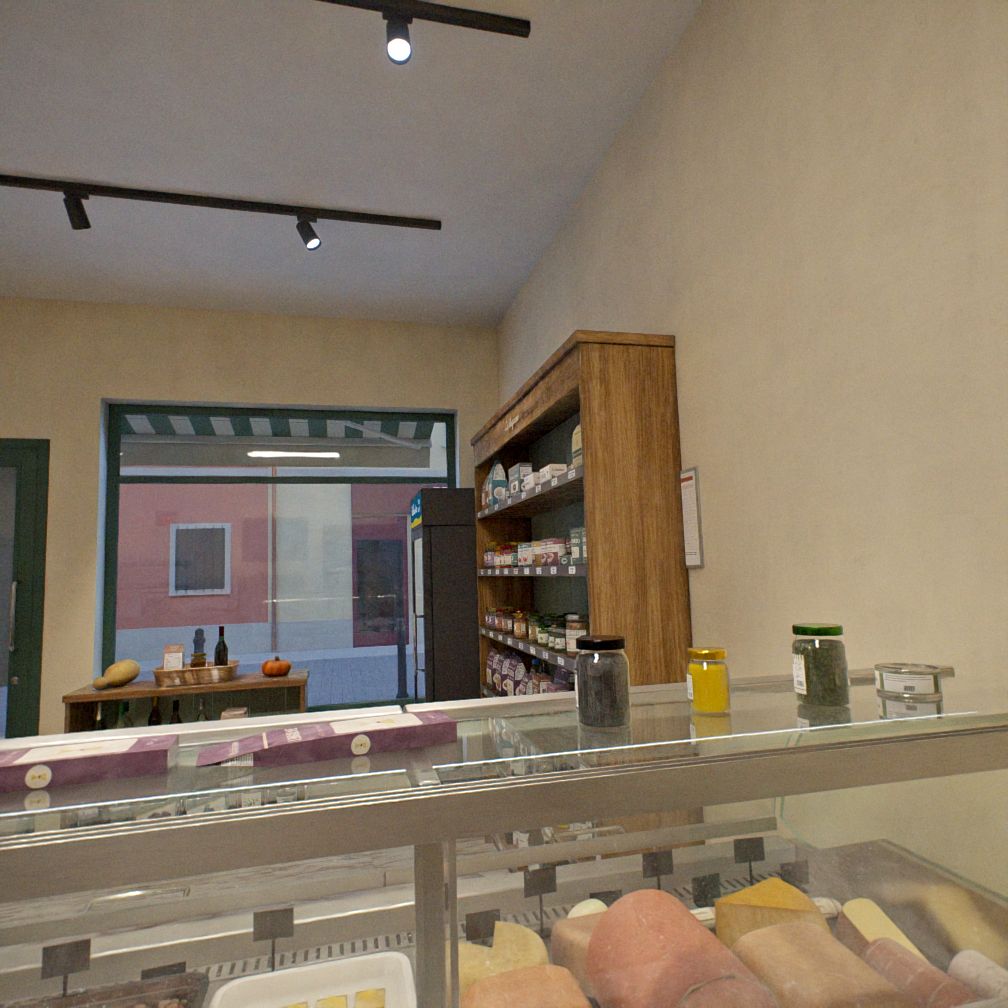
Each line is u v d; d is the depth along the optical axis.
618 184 2.605
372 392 4.346
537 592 3.652
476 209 3.102
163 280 3.735
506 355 4.348
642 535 2.074
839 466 1.470
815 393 1.541
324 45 2.126
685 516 2.100
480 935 1.271
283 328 4.249
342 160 2.708
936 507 1.235
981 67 1.149
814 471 1.546
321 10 1.997
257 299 4.023
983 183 1.145
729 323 1.875
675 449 2.133
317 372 4.273
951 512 1.205
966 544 1.178
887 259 1.340
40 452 3.834
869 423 1.387
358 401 4.318
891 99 1.331
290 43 2.115
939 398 1.227
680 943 0.914
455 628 3.659
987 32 1.139
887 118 1.341
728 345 1.881
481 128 2.540
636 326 2.456
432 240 3.376
